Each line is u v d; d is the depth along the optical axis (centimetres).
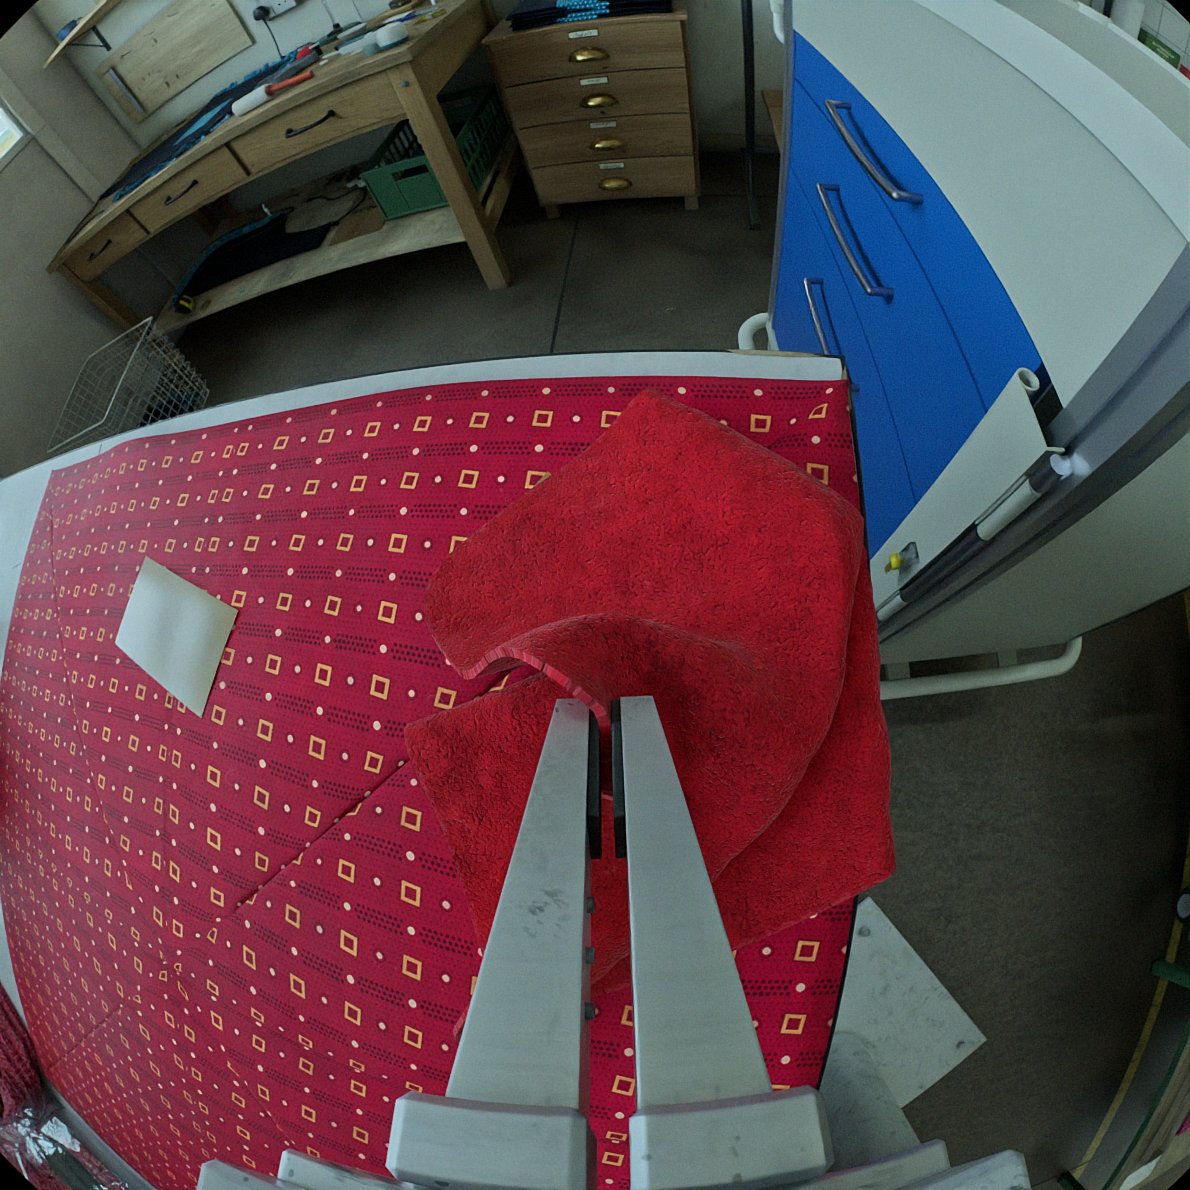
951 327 31.8
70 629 21.5
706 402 18.0
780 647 14.1
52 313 108.0
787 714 12.7
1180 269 9.5
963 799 88.0
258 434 21.6
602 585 16.1
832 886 12.8
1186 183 6.5
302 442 20.8
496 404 19.3
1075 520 24.8
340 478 19.8
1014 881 80.4
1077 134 11.6
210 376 160.8
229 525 20.4
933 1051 71.5
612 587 16.0
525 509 17.4
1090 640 90.0
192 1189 10.7
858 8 23.4
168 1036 14.3
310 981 14.6
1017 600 43.2
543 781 9.2
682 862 7.5
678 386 18.4
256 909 15.7
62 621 22.0
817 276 61.4
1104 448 17.9
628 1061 12.6
